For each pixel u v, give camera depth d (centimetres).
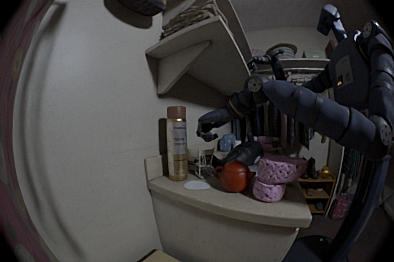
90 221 20.9
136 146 35.9
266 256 19.7
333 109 14.1
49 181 14.1
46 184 13.3
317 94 16.6
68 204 17.1
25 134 9.8
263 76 24.1
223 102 100.5
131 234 30.9
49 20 7.8
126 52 30.2
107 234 24.0
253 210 21.9
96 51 22.4
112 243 24.3
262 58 55.8
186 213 31.9
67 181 18.1
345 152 70.5
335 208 67.3
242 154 46.1
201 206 27.6
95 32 20.5
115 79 28.8
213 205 25.9
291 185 29.0
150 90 39.8
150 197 39.7
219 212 25.2
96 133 25.4
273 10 90.1
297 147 125.6
